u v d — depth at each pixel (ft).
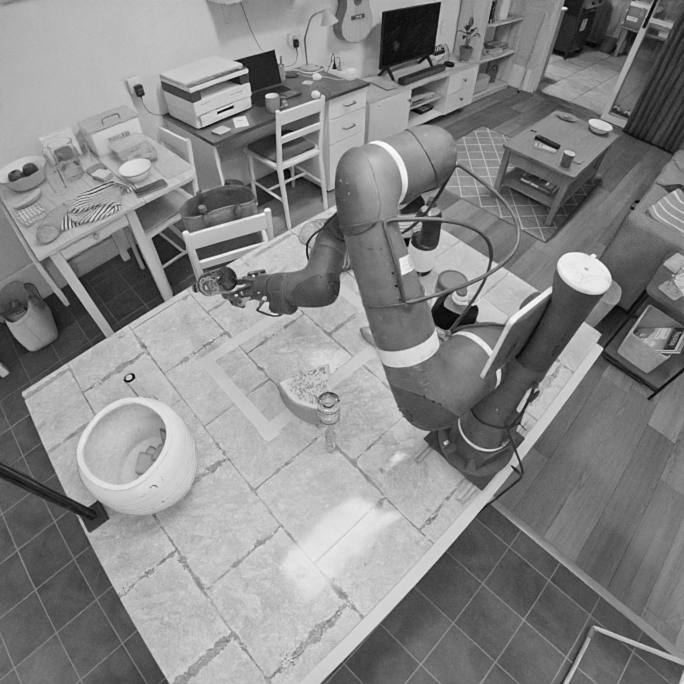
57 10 5.079
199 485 3.231
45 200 5.485
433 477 3.297
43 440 3.412
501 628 4.421
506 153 8.680
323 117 7.460
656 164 11.260
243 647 2.535
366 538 3.005
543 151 8.433
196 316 4.307
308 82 8.056
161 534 2.980
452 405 2.303
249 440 3.482
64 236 4.952
